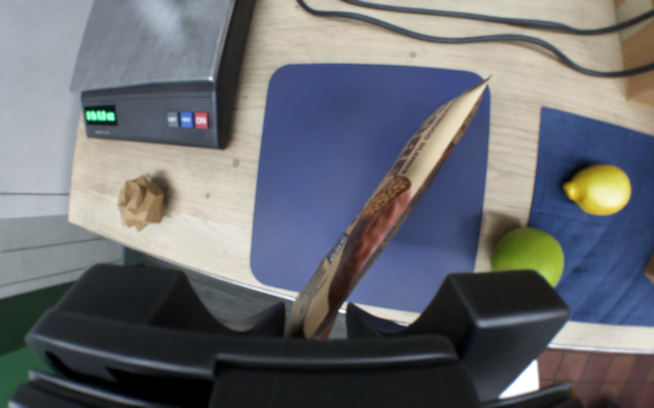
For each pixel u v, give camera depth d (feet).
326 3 0.987
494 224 0.863
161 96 0.981
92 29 1.031
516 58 0.827
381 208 0.431
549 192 0.809
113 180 1.267
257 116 1.060
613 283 0.742
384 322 0.302
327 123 0.981
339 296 0.406
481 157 0.858
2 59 0.879
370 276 0.953
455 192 0.882
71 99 1.332
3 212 1.035
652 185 0.696
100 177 1.296
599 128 0.753
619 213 0.738
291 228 1.018
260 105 1.056
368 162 0.949
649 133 0.696
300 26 1.014
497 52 0.843
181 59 0.882
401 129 0.920
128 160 1.236
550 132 0.804
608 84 0.737
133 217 0.993
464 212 0.875
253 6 1.007
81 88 1.039
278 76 1.023
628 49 0.674
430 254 0.904
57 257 3.167
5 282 2.402
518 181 0.840
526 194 0.834
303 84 1.000
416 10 0.886
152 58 0.918
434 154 0.405
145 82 0.928
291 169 1.015
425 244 0.907
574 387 3.112
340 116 0.969
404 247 0.924
